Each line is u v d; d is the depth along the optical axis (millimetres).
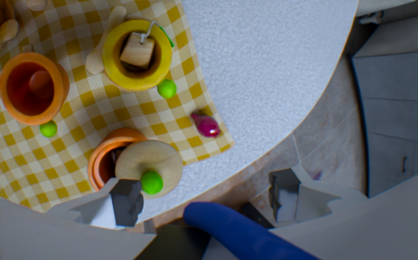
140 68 183
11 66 153
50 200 177
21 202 174
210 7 213
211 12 213
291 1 222
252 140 199
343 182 1053
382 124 860
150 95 198
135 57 174
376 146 913
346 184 1051
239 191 1017
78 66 197
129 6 207
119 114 194
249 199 1013
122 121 194
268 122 202
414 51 590
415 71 587
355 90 1148
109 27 183
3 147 181
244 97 204
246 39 212
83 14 203
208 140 196
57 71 155
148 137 193
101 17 204
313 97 209
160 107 197
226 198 1008
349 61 1157
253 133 200
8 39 177
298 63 213
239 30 213
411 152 590
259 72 209
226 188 1017
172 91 163
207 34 210
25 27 198
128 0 208
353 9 231
